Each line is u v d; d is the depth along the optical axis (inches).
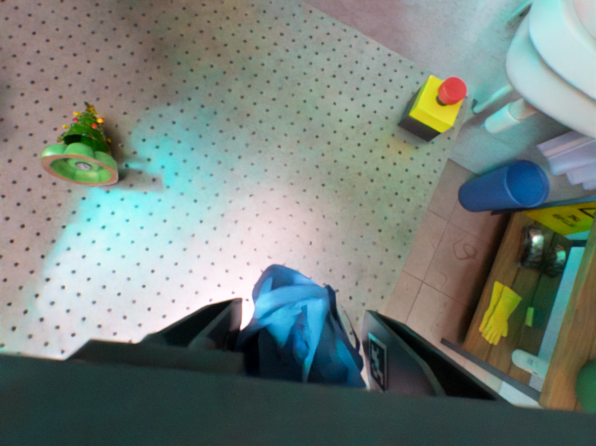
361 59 15.11
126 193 12.44
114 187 12.41
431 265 45.17
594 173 30.55
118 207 12.30
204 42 14.11
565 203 35.34
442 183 47.84
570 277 42.05
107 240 12.02
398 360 2.31
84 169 11.18
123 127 12.90
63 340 11.21
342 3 31.70
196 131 13.30
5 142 12.15
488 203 41.50
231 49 14.23
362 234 13.51
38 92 12.67
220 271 12.40
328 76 14.68
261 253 12.76
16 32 12.99
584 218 40.41
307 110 14.21
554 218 43.27
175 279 12.11
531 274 41.64
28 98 12.57
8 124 12.28
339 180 13.81
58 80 12.87
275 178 13.42
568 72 15.81
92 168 11.33
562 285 42.53
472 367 43.30
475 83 32.46
